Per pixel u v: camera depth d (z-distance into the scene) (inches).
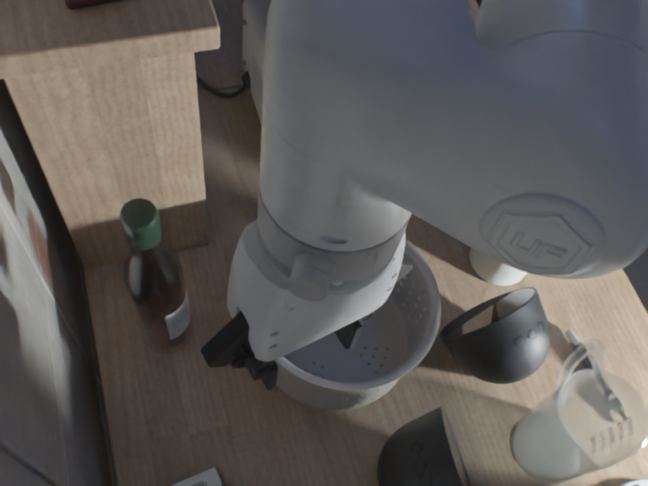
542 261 8.89
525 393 28.93
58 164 23.51
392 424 27.86
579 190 7.94
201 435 27.04
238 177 32.88
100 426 30.52
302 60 8.39
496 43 9.18
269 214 11.90
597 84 8.01
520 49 8.57
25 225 22.86
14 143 24.12
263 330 14.50
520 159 8.02
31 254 22.82
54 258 27.70
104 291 29.57
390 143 8.68
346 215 10.59
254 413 27.62
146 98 21.89
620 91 8.01
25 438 16.82
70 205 25.70
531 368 26.53
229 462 26.64
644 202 7.95
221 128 34.17
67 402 23.63
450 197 8.86
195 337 28.93
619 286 31.74
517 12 9.18
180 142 24.23
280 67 8.77
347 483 26.63
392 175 9.09
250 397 27.91
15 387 16.92
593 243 8.32
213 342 15.84
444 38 8.39
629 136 7.81
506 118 7.96
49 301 24.41
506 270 29.77
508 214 8.46
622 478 27.58
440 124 8.26
